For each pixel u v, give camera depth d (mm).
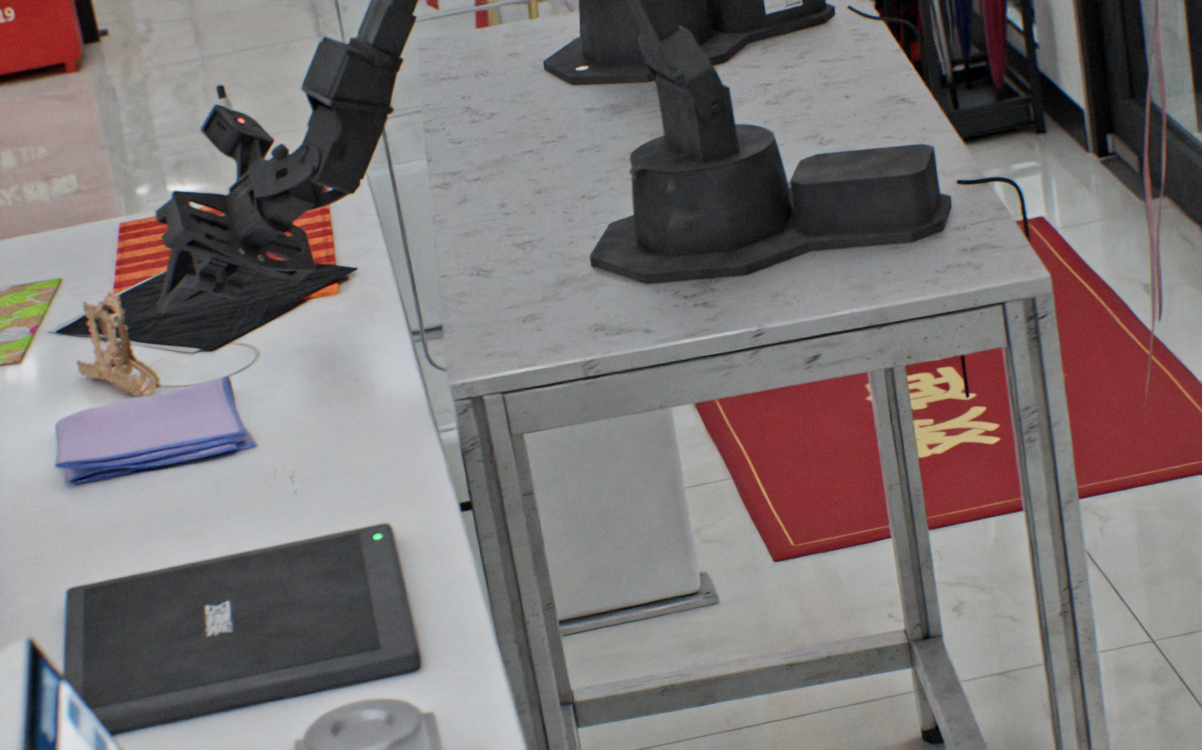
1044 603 2726
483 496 2657
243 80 7546
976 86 6462
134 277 3142
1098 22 5911
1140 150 5808
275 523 2511
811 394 5110
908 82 3209
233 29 8031
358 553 2385
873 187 2765
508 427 2643
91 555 2510
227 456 2662
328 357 2848
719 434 5016
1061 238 5601
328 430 2680
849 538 4575
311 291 3006
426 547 2419
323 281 3028
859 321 2633
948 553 4488
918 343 2645
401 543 2434
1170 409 4821
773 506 4723
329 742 2066
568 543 4413
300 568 2376
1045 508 2698
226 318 2982
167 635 2302
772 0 3452
